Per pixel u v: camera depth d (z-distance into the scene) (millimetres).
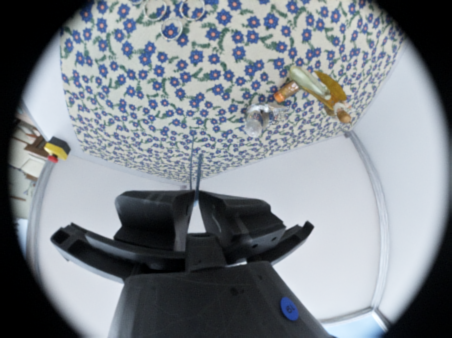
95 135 86
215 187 524
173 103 130
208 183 557
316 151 310
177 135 211
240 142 285
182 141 237
